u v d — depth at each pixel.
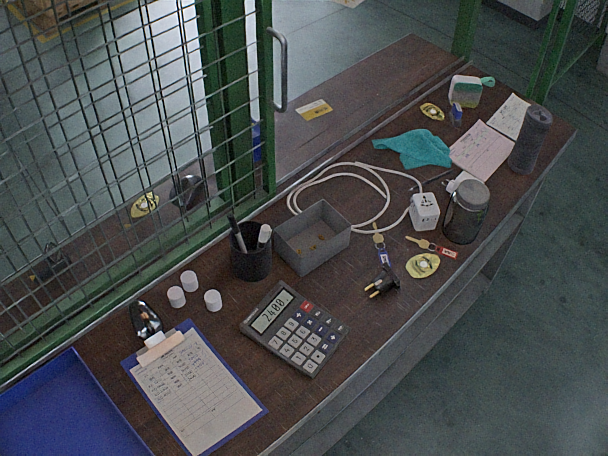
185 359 0.933
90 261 1.084
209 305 0.992
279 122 1.377
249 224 1.040
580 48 3.218
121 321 0.988
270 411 0.868
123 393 0.885
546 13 3.487
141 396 0.883
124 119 0.778
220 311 1.008
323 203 1.114
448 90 1.474
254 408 0.869
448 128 1.361
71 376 0.895
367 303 1.016
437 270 1.063
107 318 0.989
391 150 1.304
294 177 1.245
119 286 1.043
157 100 0.804
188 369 0.919
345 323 0.987
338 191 1.214
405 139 1.312
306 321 0.969
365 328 0.979
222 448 0.820
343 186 1.224
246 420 0.853
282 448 1.201
